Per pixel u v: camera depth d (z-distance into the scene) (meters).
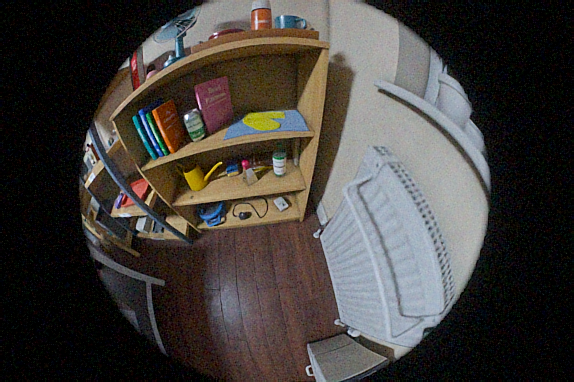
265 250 0.835
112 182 0.550
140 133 0.269
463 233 0.068
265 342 0.419
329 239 0.587
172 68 0.154
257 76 0.443
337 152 0.601
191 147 0.402
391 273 0.201
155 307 0.388
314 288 0.668
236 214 0.911
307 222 0.963
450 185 0.114
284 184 0.671
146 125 0.264
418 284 0.113
